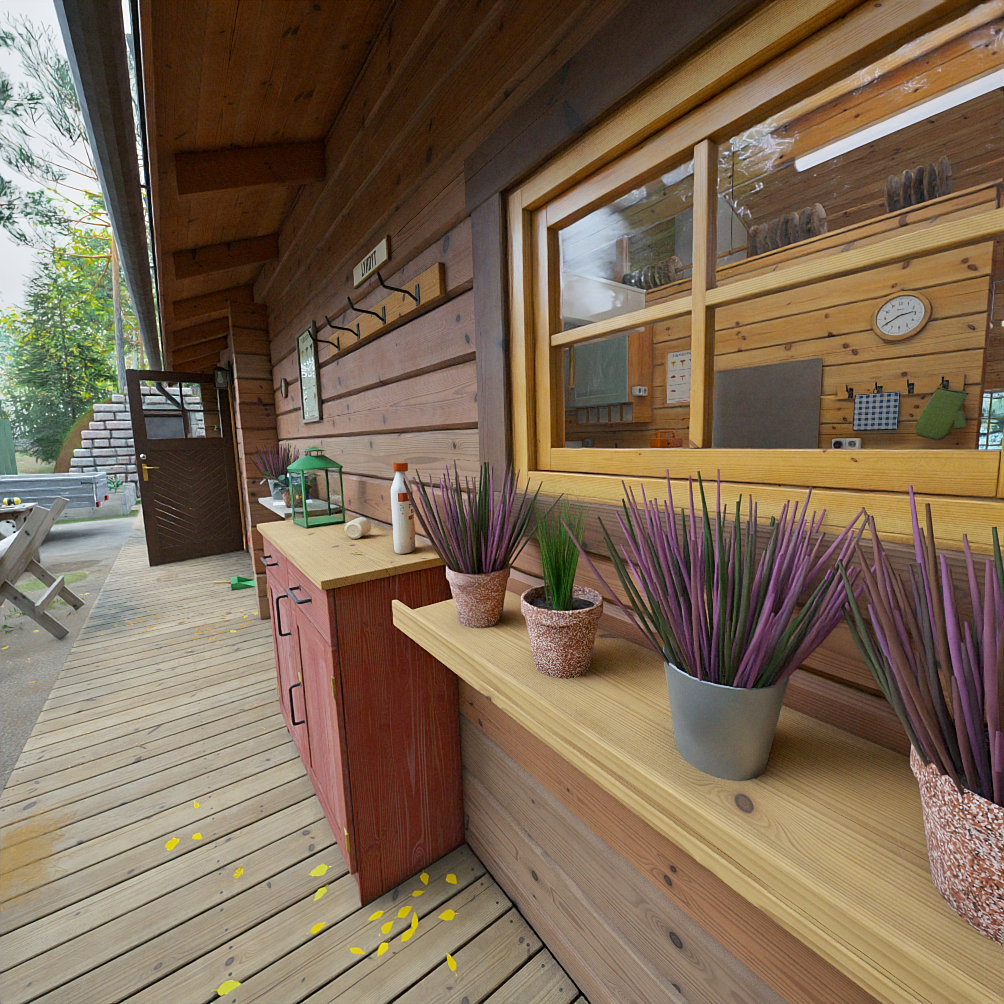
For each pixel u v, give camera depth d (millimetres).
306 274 2144
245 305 2905
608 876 867
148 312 2904
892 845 373
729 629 395
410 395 1361
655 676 654
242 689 2238
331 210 1775
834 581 374
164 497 4643
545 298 887
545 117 780
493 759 1175
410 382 1352
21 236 17211
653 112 639
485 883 1222
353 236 1612
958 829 303
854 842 378
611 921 888
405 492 1225
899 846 372
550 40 784
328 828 1412
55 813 1485
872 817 401
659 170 684
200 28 1068
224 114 1405
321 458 1705
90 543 5816
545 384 912
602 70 676
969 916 308
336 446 2014
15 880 1247
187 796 1554
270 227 2437
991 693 250
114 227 1801
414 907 1162
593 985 935
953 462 443
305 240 2105
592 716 565
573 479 841
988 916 296
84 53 973
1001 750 257
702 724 451
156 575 4284
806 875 321
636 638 758
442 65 1055
